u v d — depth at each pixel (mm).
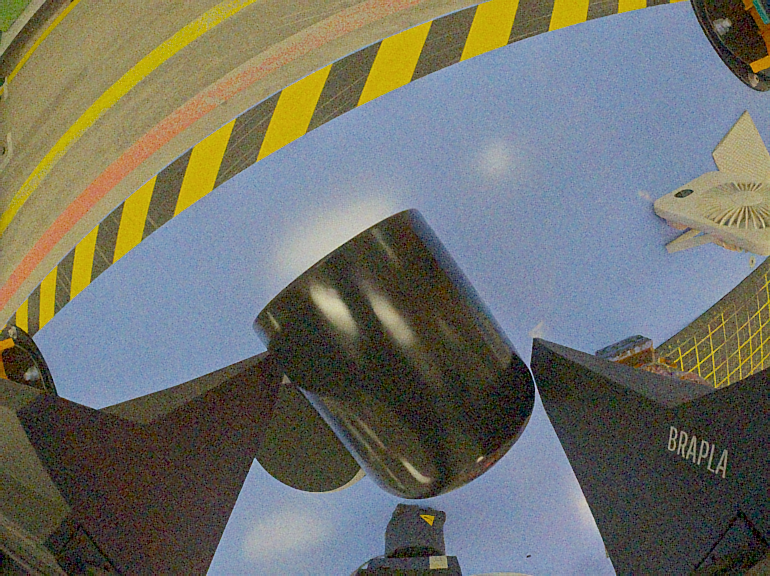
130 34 1070
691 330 278
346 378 76
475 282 290
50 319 330
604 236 277
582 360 74
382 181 286
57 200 1181
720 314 273
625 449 54
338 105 280
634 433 52
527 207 280
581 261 282
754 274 263
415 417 74
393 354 75
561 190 276
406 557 262
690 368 282
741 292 267
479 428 75
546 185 276
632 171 268
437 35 266
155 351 320
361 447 81
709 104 248
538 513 315
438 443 74
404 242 82
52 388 338
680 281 275
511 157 276
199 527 58
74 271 318
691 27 236
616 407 58
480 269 289
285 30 1042
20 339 335
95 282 317
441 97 274
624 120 262
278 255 299
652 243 274
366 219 290
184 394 65
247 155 290
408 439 75
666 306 280
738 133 245
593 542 317
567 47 258
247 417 82
